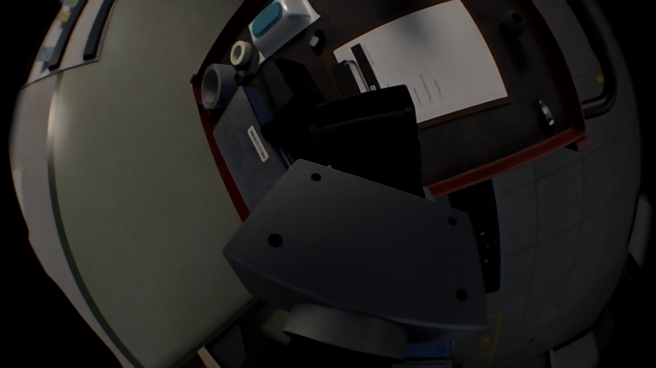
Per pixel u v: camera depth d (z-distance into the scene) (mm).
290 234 84
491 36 133
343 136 109
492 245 845
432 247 87
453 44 164
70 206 111
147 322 189
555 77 95
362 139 109
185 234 350
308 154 326
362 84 242
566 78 75
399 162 119
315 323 58
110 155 222
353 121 103
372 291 67
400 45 198
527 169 647
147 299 216
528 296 727
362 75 237
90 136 171
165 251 295
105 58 174
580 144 80
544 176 588
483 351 1016
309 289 65
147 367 122
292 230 85
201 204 408
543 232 635
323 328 56
